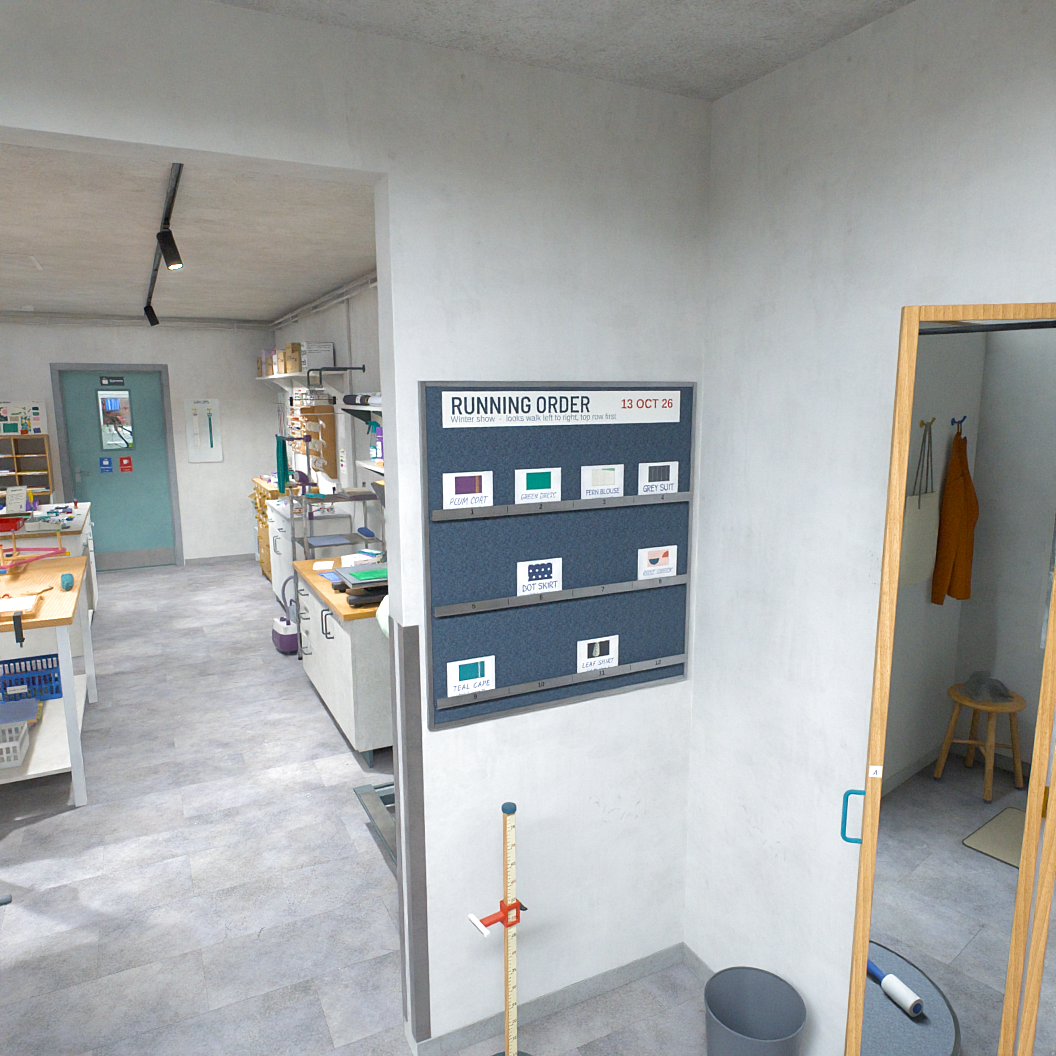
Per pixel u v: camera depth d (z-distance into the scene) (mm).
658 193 2076
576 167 1960
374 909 2819
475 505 1956
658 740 2370
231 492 8538
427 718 2006
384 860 3114
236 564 8491
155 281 5260
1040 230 1387
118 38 1498
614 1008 2363
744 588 2151
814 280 1847
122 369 7883
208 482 8418
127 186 2948
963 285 1522
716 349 2173
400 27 1671
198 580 7772
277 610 6693
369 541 5168
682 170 2098
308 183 2915
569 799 2255
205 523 8469
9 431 7464
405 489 1892
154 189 2993
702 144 2113
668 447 2200
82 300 6564
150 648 5708
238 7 1578
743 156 2020
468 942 2177
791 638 2008
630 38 1726
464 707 2039
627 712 2300
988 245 1472
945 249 1549
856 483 1787
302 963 2553
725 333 2135
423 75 1760
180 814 3459
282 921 2757
